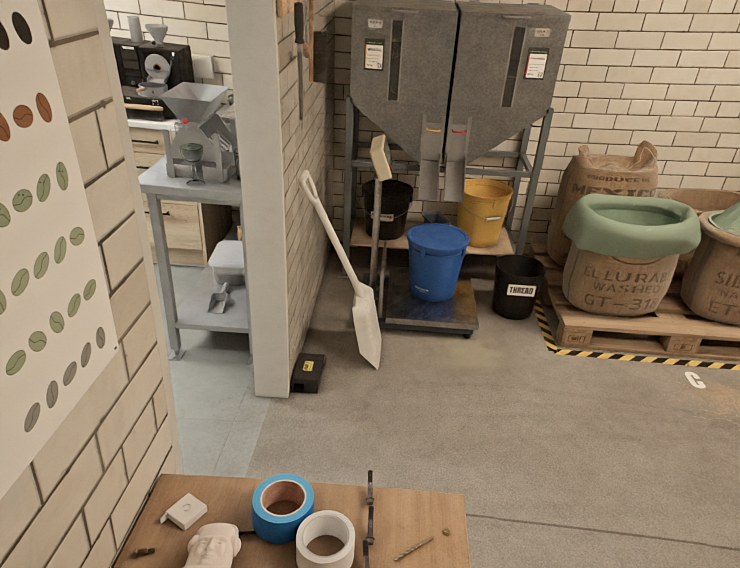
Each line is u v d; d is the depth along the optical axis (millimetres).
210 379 2792
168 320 2817
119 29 3567
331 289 3576
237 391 2728
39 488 796
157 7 3496
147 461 1134
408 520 1125
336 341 3108
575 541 2158
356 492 1172
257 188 2201
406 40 3022
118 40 3387
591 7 3386
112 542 1026
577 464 2469
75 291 817
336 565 999
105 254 905
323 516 1064
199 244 3580
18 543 768
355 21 2992
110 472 988
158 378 1145
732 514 2324
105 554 1006
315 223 3185
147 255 1051
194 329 2839
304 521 1053
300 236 2705
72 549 898
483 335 3238
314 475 2329
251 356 2951
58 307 782
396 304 3258
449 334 3227
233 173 2618
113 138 910
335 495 1163
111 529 1017
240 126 2091
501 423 2644
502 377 2928
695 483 2437
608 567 2084
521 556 2089
